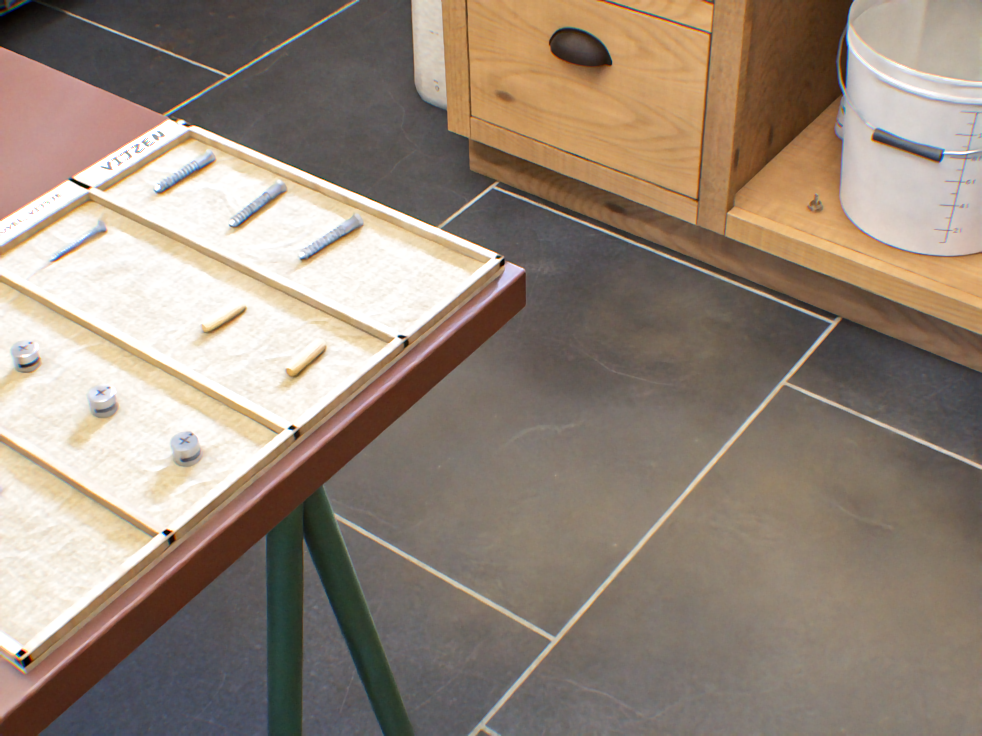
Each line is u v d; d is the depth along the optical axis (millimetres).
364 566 1716
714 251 2116
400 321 849
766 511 1763
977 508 1756
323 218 930
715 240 2103
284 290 870
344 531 1759
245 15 2772
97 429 787
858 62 1814
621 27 1927
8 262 905
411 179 2330
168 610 723
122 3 2826
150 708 1571
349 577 978
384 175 2341
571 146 2105
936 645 1603
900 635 1616
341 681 1592
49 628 675
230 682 1595
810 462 1824
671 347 1999
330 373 816
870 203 1908
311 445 779
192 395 806
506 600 1671
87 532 730
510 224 2229
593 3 1934
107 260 903
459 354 863
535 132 2134
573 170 2130
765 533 1736
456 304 857
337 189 942
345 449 800
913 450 1834
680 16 1858
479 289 873
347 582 979
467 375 1968
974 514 1749
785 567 1696
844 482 1796
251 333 845
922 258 1905
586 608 1660
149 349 826
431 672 1597
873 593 1662
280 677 967
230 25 2743
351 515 1779
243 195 953
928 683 1566
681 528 1747
